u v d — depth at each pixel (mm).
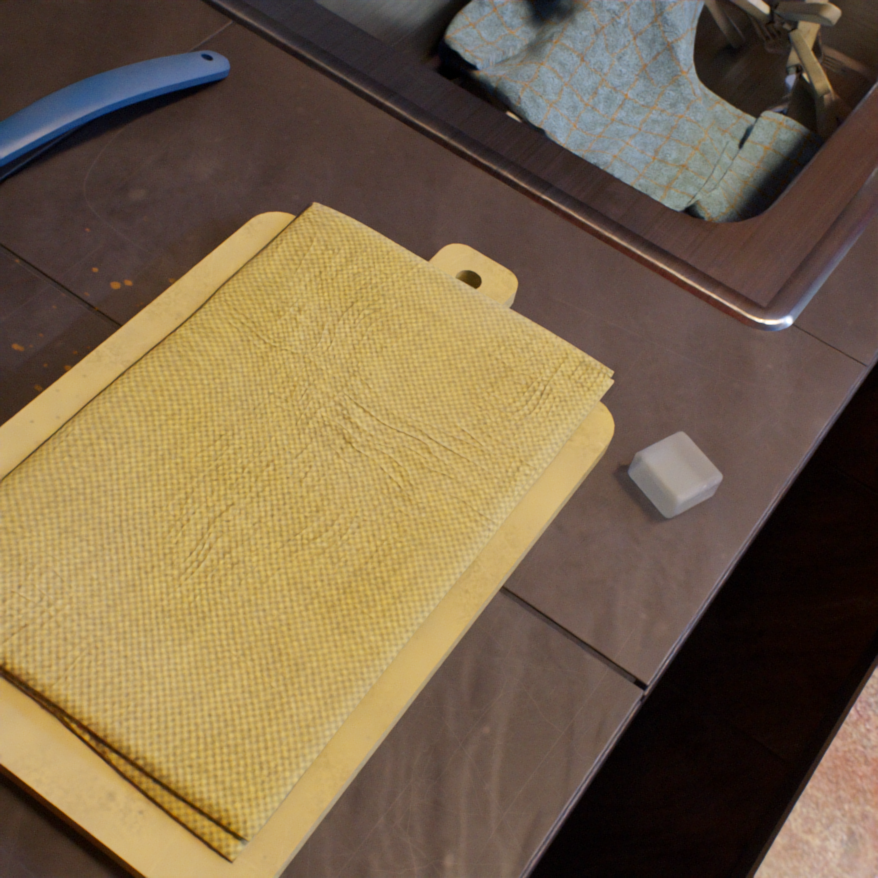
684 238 802
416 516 640
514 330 718
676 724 1615
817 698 1663
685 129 1107
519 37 1151
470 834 571
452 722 600
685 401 730
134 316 712
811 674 1681
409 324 712
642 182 1073
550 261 779
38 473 628
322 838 561
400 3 1088
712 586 661
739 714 1634
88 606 589
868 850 674
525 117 1094
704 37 1242
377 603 608
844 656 1704
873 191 847
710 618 1709
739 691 1653
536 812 581
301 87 839
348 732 577
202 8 869
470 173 814
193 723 563
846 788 692
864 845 676
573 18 1122
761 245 807
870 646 1444
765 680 1667
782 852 667
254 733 564
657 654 635
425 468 659
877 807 689
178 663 579
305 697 576
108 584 598
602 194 815
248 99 825
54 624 581
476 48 1139
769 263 799
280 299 711
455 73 1165
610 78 1125
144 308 716
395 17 1092
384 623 602
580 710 612
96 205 755
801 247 811
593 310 761
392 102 836
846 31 1232
